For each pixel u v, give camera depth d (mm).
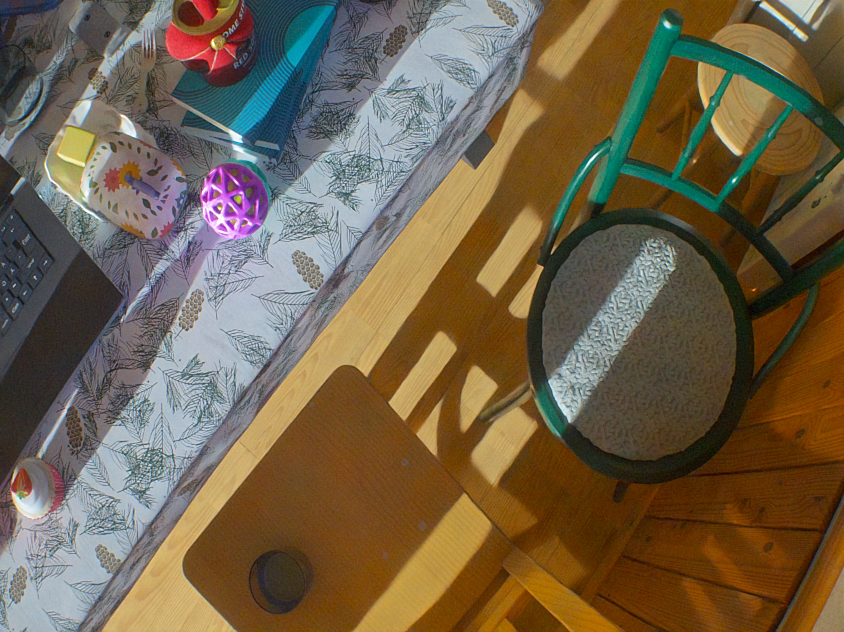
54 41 890
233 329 807
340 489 1070
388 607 1036
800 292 985
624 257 1113
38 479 724
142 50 876
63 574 751
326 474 1074
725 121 1190
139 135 844
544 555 1486
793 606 694
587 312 1094
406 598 1039
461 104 869
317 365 1564
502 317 1583
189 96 803
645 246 1115
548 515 1503
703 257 1118
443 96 860
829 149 1182
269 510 1063
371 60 874
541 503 1508
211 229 834
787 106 793
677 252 1116
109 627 1449
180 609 1461
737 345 1103
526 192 1638
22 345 791
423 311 1586
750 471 1031
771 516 861
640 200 1635
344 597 1039
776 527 835
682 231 1139
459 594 1039
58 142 841
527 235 1618
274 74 807
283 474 1074
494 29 878
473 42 874
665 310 1097
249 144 802
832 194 1039
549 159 1654
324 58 876
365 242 902
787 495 849
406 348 1571
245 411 900
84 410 792
